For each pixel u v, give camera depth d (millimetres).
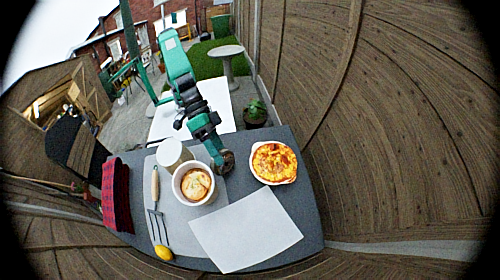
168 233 266
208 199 287
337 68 306
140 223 255
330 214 456
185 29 3716
